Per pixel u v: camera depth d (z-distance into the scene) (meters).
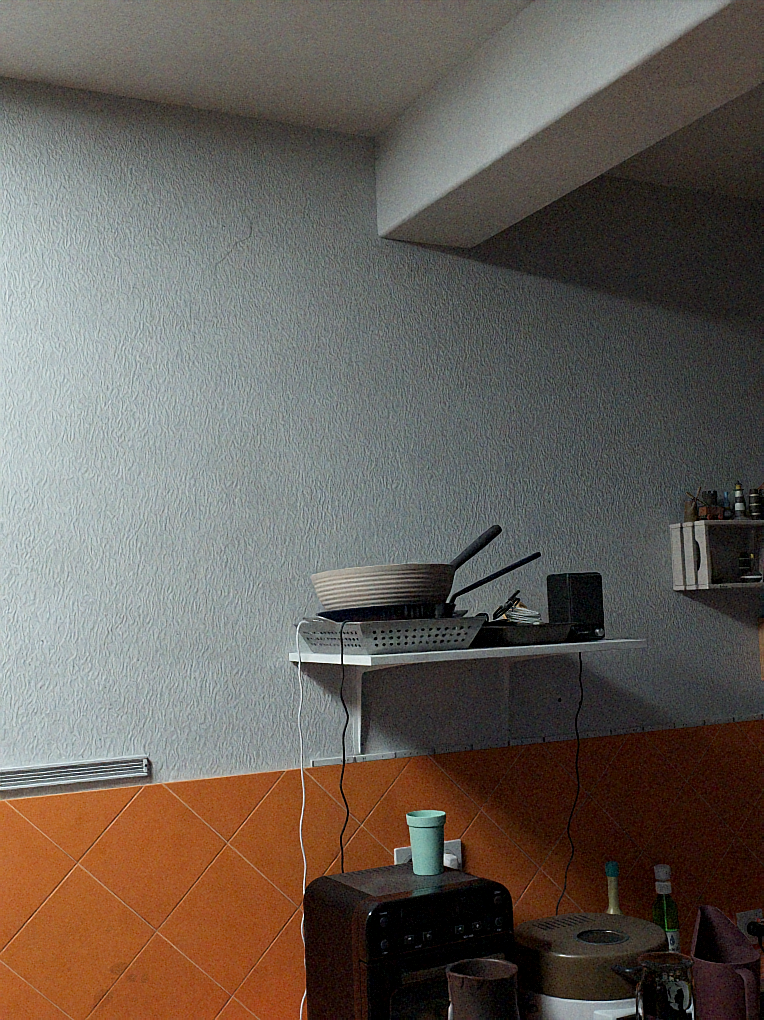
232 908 2.375
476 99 2.300
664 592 2.972
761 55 1.856
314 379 2.581
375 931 2.134
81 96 2.401
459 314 2.770
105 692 2.310
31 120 2.350
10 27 2.141
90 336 2.363
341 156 2.665
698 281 3.123
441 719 2.646
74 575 2.304
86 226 2.380
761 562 3.049
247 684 2.445
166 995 2.299
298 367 2.566
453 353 2.752
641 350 3.012
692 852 2.922
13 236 2.312
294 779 2.462
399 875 2.357
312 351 2.585
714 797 2.971
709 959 2.383
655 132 2.146
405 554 2.643
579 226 2.958
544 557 2.815
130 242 2.419
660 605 2.962
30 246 2.325
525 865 2.698
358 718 2.545
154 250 2.441
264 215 2.563
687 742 2.948
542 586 2.804
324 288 2.613
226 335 2.497
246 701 2.440
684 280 3.101
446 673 2.663
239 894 2.385
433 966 2.185
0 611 2.234
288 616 2.501
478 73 2.294
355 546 2.588
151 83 2.388
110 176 2.413
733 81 1.946
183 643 2.391
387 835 2.547
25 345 2.302
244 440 2.493
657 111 2.054
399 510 2.647
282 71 2.359
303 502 2.541
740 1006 2.256
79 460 2.329
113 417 2.369
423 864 2.346
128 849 2.292
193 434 2.442
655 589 2.959
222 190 2.524
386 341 2.673
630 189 3.046
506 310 2.832
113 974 2.256
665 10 1.801
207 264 2.492
